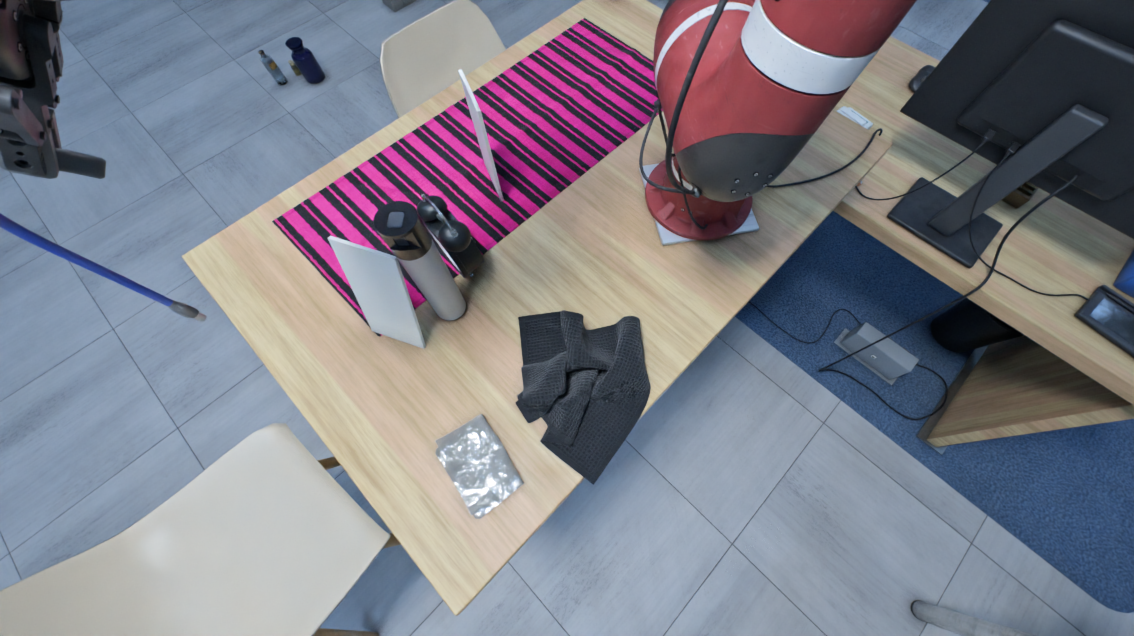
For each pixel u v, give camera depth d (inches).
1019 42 31.43
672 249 31.41
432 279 23.99
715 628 54.60
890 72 52.22
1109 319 38.80
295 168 83.82
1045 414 47.89
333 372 27.78
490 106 36.98
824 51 12.36
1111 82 28.91
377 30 99.77
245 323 29.13
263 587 34.42
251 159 84.68
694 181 18.84
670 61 18.84
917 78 50.19
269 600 34.04
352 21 100.99
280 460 37.79
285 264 30.93
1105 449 63.18
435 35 48.10
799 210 32.76
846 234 77.80
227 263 30.96
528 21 101.06
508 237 31.83
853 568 57.20
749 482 61.36
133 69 94.50
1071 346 38.52
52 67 8.98
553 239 31.76
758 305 72.27
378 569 57.16
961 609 55.45
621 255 31.22
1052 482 61.41
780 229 32.09
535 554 57.82
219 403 65.85
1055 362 53.04
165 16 101.48
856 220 45.15
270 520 36.25
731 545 58.29
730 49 16.86
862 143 35.37
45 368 68.05
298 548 35.41
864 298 72.76
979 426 55.64
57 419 64.95
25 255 76.09
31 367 68.12
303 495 36.83
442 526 24.26
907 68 52.48
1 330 70.57
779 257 31.14
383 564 57.39
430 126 36.08
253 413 65.25
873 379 67.26
